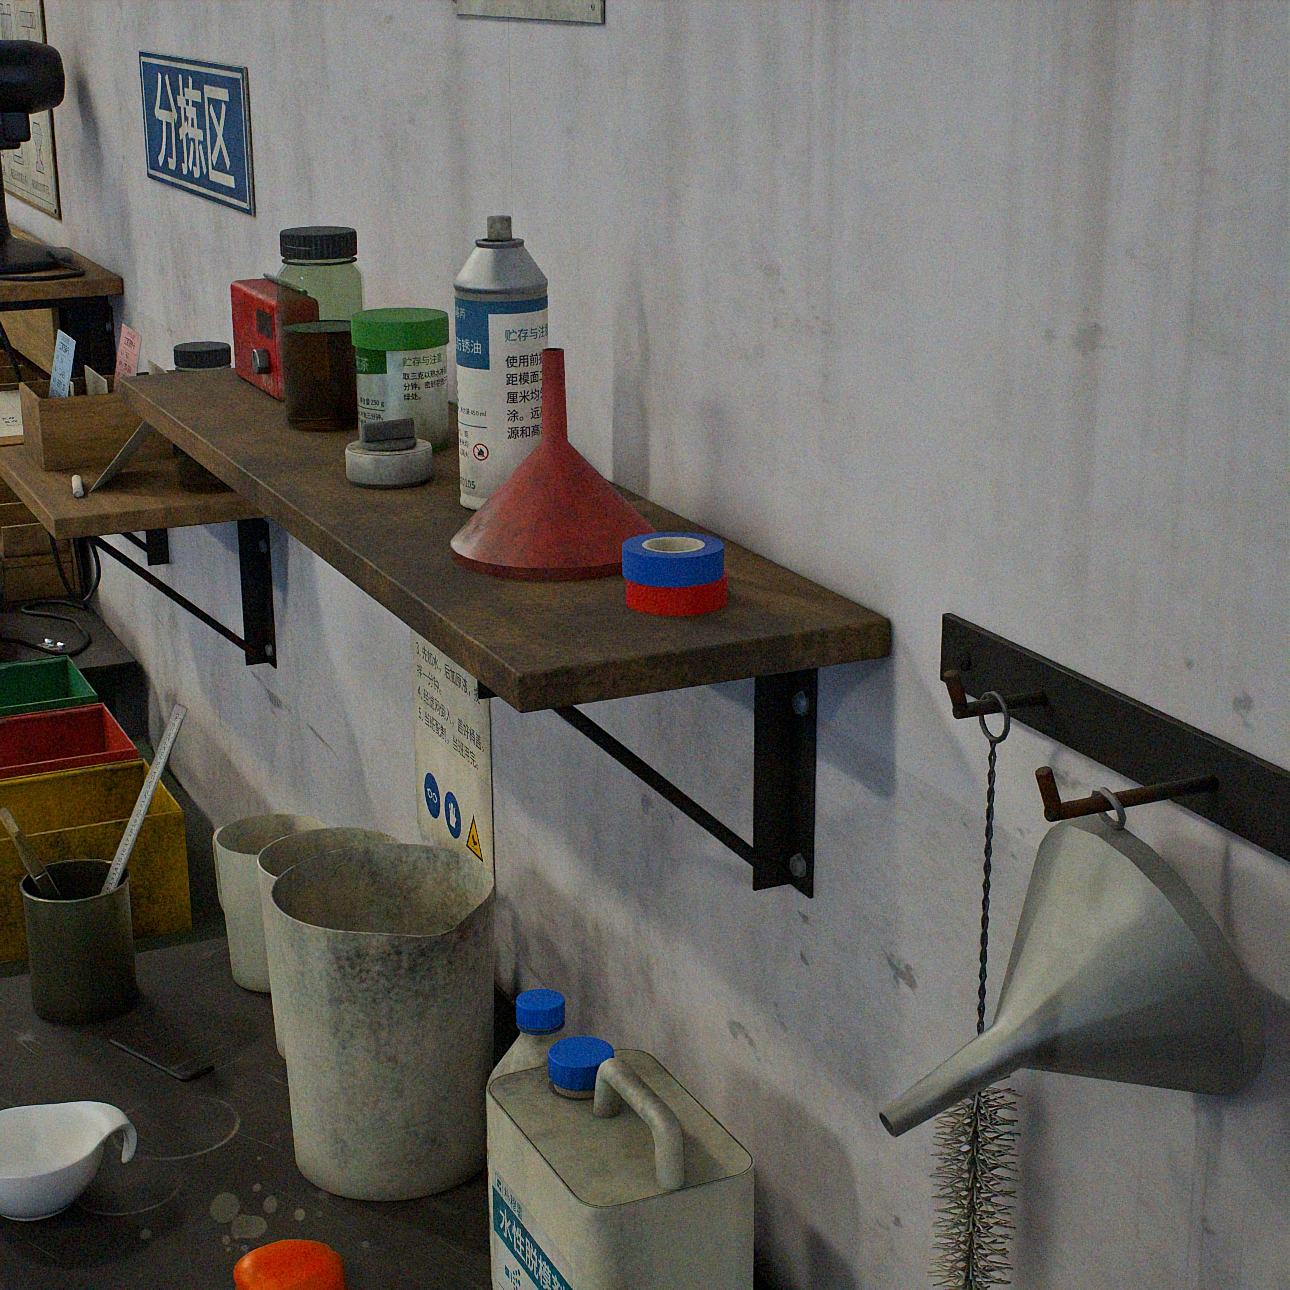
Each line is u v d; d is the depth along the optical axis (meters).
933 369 1.249
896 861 1.360
